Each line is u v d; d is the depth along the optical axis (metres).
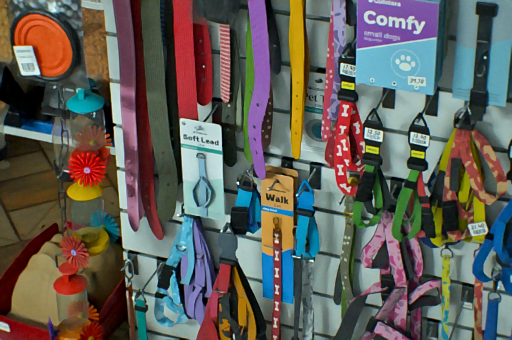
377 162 2.393
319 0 2.407
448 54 2.362
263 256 2.662
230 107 2.555
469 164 2.379
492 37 2.233
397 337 2.608
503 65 2.250
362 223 2.473
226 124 2.576
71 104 2.468
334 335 2.770
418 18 2.207
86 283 2.721
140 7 2.503
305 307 2.694
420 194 2.410
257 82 2.443
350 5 2.347
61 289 2.700
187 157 2.579
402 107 2.448
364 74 2.297
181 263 2.746
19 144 4.545
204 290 2.762
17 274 3.050
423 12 2.199
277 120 2.566
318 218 2.641
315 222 2.596
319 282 2.718
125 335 2.993
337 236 2.645
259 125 2.492
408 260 2.545
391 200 2.552
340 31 2.363
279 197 2.577
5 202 4.240
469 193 2.428
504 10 2.202
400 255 2.535
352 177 2.544
